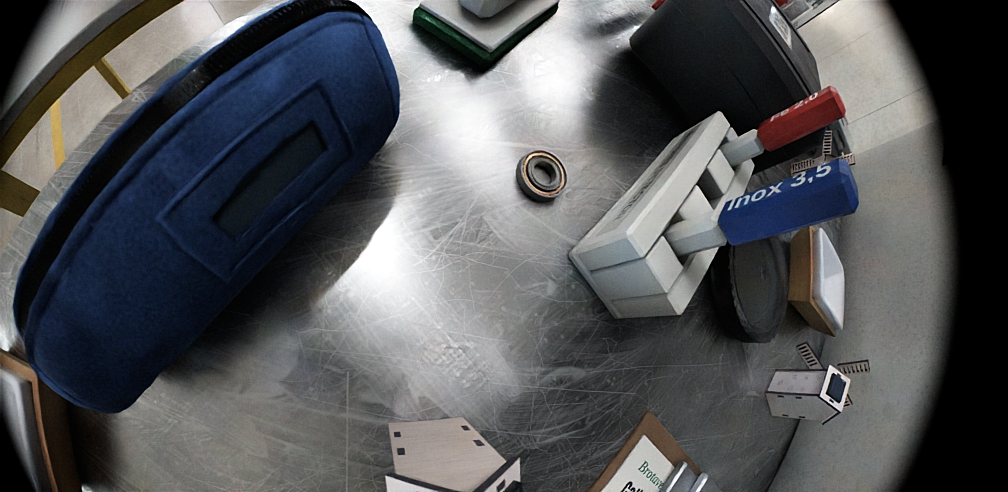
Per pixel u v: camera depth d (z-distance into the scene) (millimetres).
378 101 111
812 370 199
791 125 128
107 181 56
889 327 194
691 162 165
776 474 227
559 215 197
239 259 96
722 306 214
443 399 161
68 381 53
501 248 184
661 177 172
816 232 243
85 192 53
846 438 174
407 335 163
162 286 75
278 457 134
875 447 129
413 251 171
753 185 276
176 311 83
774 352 246
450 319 170
